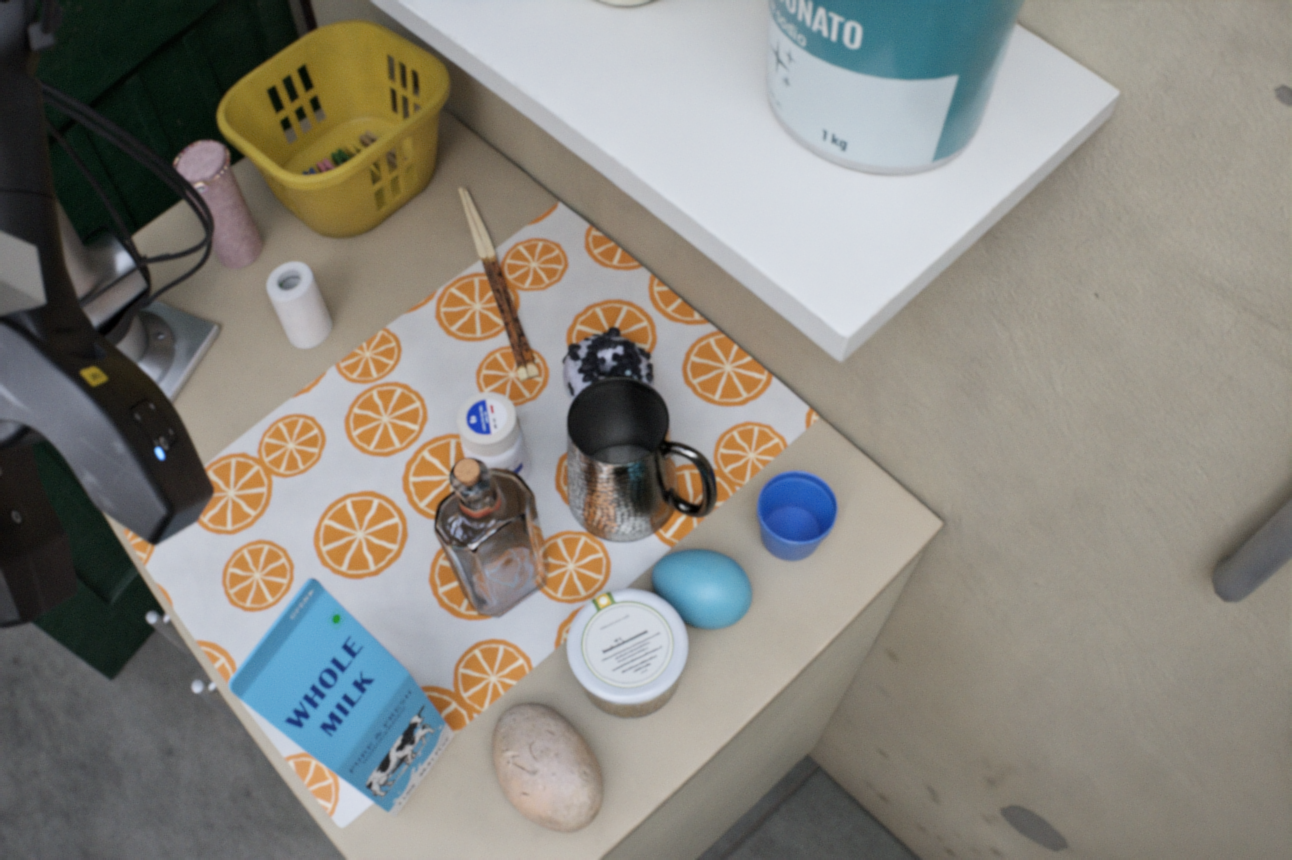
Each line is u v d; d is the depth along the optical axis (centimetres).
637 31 48.7
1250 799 73.9
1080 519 71.9
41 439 38.0
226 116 95.6
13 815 151.3
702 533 85.6
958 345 71.2
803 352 88.0
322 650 57.1
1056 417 67.4
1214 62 42.1
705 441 89.9
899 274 41.0
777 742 109.6
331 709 58.3
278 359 94.5
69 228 75.2
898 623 106.6
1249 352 50.7
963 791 121.6
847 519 86.1
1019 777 106.6
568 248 100.8
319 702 57.5
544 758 69.9
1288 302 46.6
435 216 103.2
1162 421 59.4
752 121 45.4
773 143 44.7
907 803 140.5
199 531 85.2
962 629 96.4
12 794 153.3
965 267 65.6
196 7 113.5
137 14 106.4
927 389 77.4
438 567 83.9
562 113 45.7
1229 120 43.4
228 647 79.9
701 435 90.2
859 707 130.8
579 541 85.1
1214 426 56.0
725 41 48.4
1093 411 64.1
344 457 89.1
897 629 107.6
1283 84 39.7
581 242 101.2
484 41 48.5
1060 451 69.2
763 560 84.3
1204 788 78.7
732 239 41.9
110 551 152.6
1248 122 42.5
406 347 95.0
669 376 93.2
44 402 33.8
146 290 89.1
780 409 91.5
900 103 39.7
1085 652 81.8
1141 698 78.9
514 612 81.9
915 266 41.2
